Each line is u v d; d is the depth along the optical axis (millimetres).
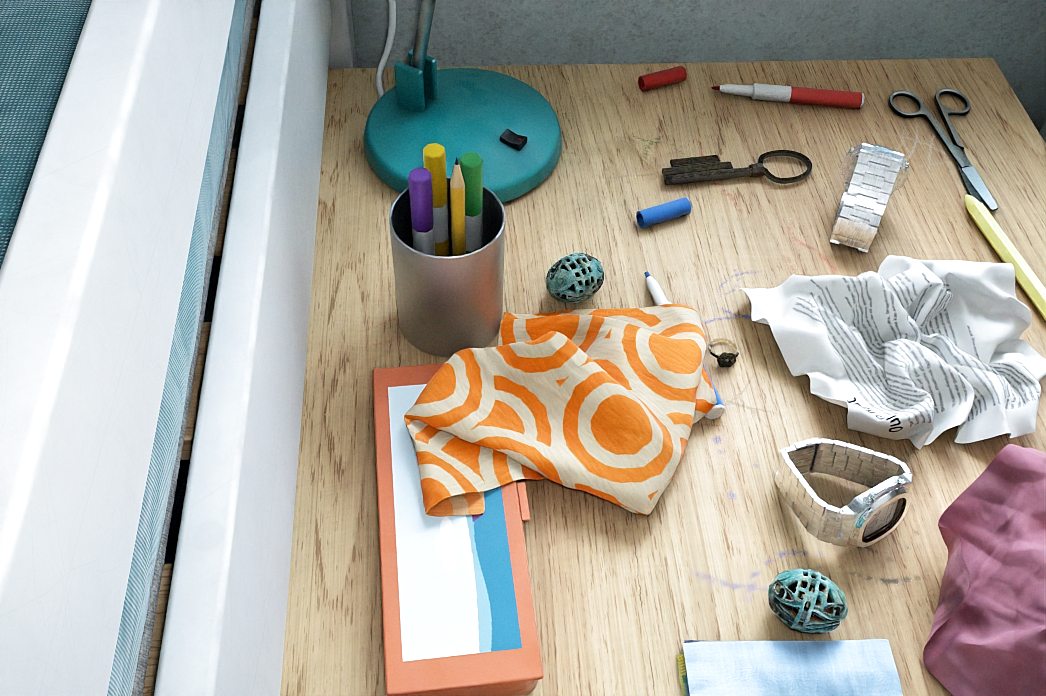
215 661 354
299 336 575
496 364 605
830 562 573
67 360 226
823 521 560
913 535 586
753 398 644
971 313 669
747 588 561
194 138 349
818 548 578
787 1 920
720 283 706
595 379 590
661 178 772
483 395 596
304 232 611
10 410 213
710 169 770
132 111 280
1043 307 691
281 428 503
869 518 549
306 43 652
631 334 636
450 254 677
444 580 527
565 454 579
